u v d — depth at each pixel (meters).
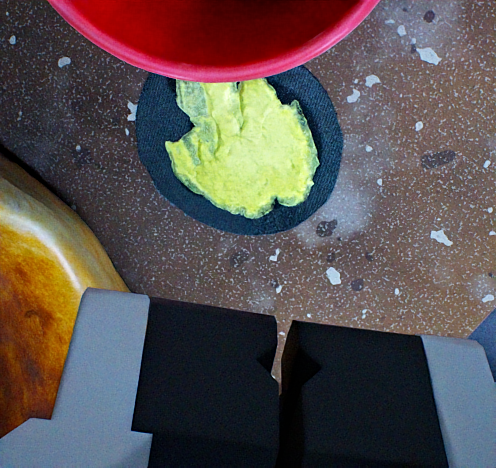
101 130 0.381
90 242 0.382
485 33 0.330
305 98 0.354
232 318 0.077
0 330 0.396
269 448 0.066
